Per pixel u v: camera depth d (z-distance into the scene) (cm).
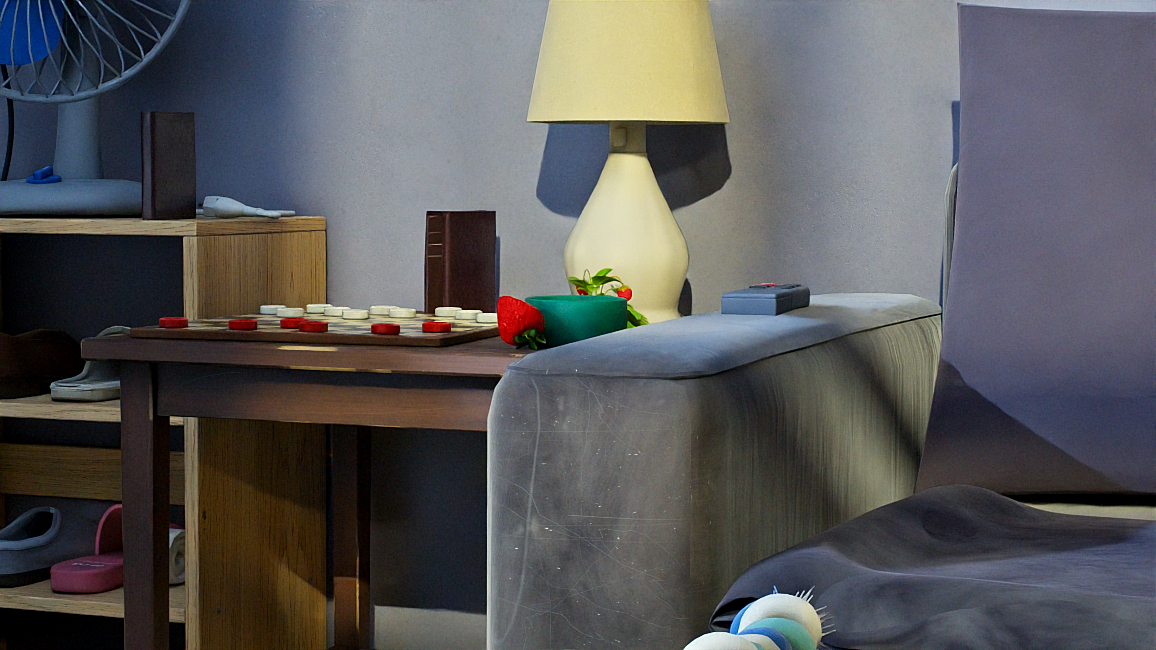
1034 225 192.3
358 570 246.1
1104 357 187.4
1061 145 192.8
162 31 260.5
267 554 243.0
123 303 264.5
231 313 234.3
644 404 149.4
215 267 231.0
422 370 193.0
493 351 192.7
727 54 236.8
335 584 247.0
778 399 163.7
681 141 239.2
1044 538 172.3
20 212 237.4
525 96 245.1
